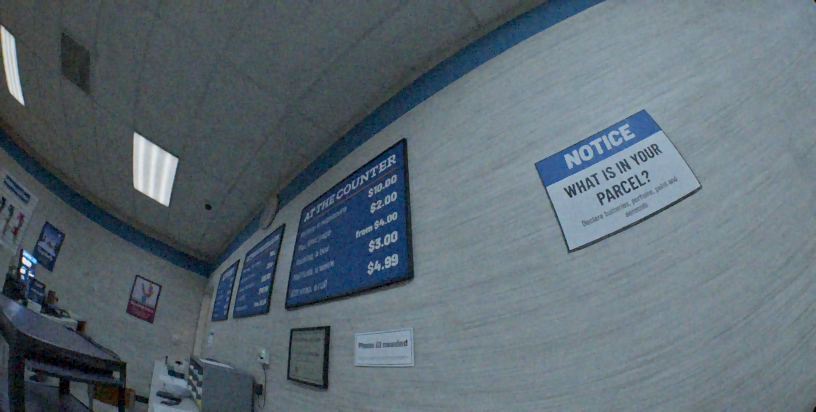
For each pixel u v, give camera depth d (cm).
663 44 41.5
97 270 179.9
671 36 39.3
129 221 250.2
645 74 45.3
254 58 120.1
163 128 146.7
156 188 204.9
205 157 180.2
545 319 44.3
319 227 122.3
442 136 92.5
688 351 20.8
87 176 168.4
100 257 190.3
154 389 72.1
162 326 241.4
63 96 76.2
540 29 81.9
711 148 28.2
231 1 88.0
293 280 118.0
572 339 38.6
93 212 195.0
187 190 214.1
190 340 269.2
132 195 212.2
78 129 112.3
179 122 146.0
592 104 55.7
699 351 19.0
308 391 77.7
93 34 58.5
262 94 141.5
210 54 110.5
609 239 41.9
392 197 94.0
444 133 92.6
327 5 101.7
